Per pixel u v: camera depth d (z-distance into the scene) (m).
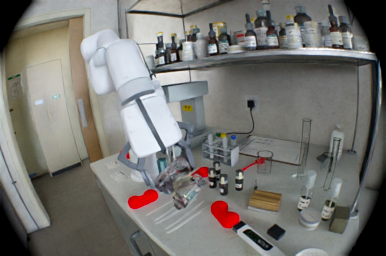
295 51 0.314
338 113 0.583
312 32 0.291
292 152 0.653
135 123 0.323
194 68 1.081
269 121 0.871
